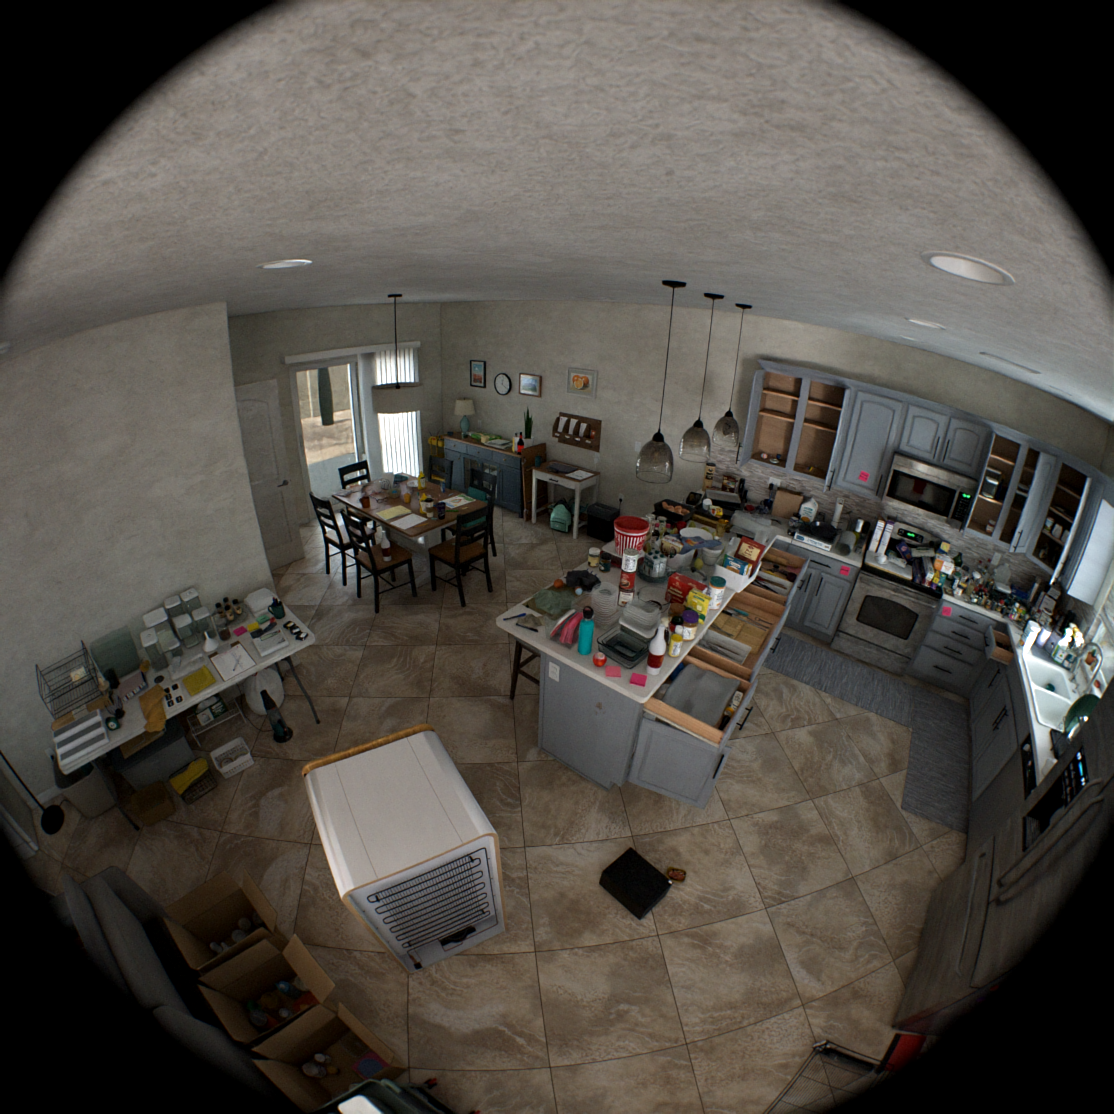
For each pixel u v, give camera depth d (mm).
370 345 5526
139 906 1205
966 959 972
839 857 2149
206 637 2436
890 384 3347
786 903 1945
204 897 1417
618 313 4726
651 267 1574
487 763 2817
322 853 2117
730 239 888
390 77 249
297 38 152
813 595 3883
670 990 1588
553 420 5803
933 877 1873
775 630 2754
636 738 2619
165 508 2306
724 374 4291
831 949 1651
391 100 295
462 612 4262
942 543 3331
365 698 3224
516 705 3287
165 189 350
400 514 4251
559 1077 1201
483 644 3877
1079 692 1901
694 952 1760
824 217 564
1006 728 2138
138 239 510
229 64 151
